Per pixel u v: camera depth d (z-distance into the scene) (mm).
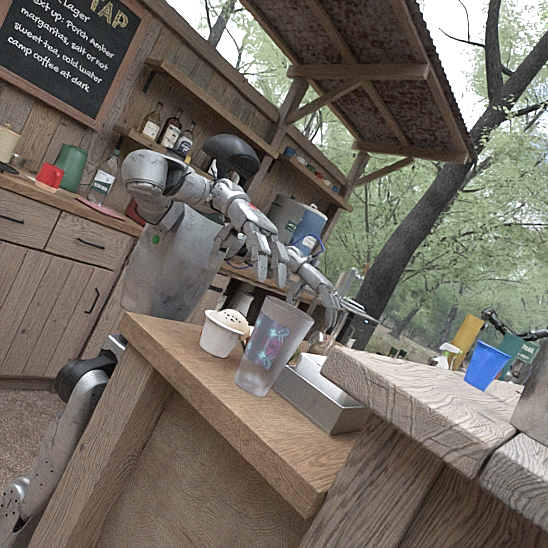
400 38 2525
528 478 366
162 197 811
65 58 2069
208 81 2676
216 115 2664
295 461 541
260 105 2994
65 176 2039
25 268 1734
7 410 1819
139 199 793
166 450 765
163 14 2281
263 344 677
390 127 3723
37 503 933
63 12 1988
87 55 2131
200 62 2585
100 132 2341
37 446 1704
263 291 3518
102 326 2111
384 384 450
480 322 2103
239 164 990
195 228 956
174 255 943
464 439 397
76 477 779
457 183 6013
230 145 970
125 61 2259
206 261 1007
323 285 1005
